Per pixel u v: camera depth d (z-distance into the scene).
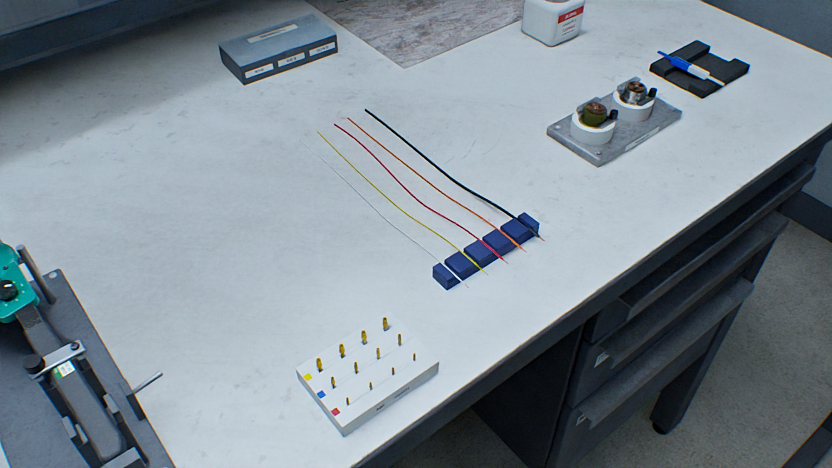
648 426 1.537
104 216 0.710
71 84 0.882
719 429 1.533
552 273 0.656
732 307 1.084
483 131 0.814
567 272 0.657
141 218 0.708
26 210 0.716
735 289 1.094
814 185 1.910
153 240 0.686
